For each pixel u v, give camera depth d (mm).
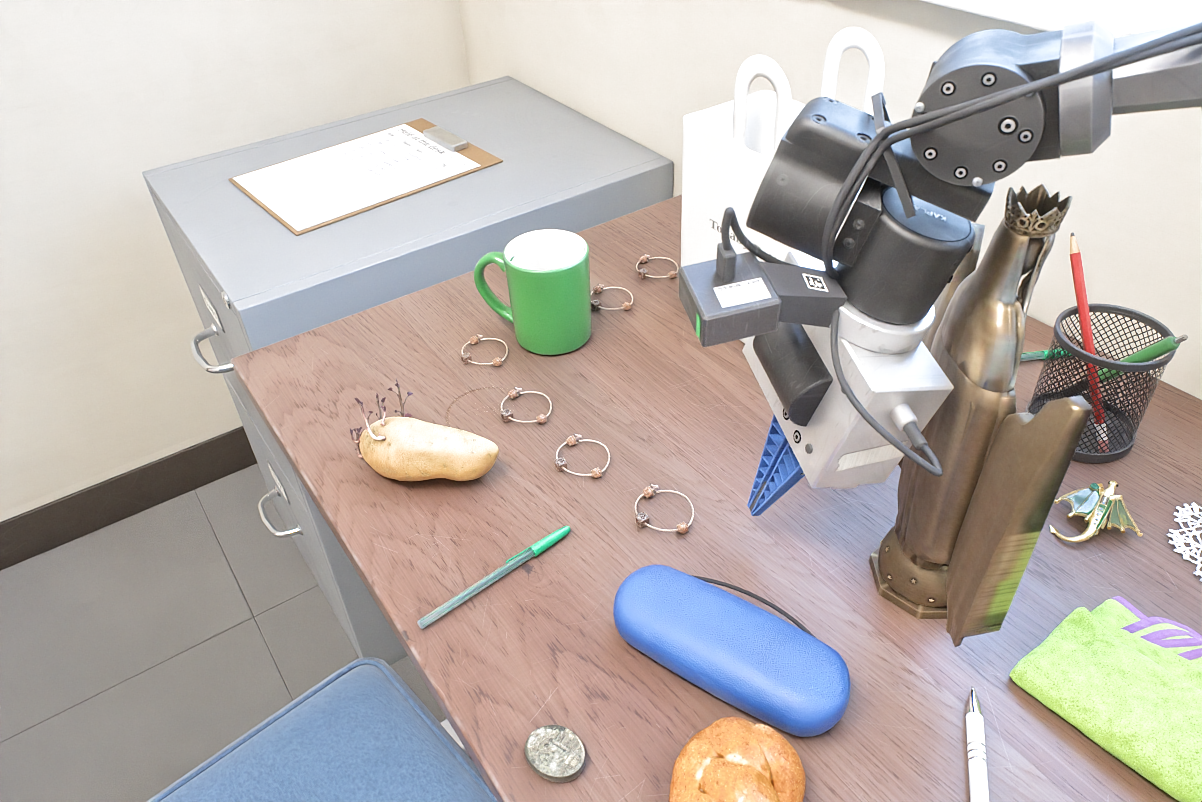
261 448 1459
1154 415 741
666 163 1243
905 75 877
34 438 1570
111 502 1707
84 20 1305
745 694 524
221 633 1518
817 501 681
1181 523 646
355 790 798
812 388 494
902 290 457
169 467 1740
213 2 1387
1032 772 508
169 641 1509
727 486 698
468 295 936
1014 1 729
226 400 1746
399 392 743
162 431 1702
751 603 568
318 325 1056
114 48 1343
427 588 631
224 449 1790
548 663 578
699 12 1089
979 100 367
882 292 461
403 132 1361
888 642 580
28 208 1385
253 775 817
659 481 705
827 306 472
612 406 781
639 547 652
